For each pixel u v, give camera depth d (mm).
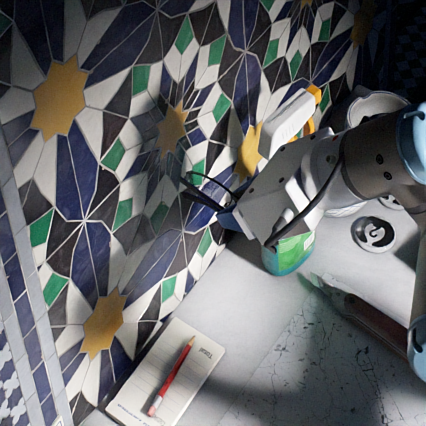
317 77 1411
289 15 1281
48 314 1041
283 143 1176
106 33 973
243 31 1195
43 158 952
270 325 1240
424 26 3005
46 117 937
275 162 1029
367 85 1575
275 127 1159
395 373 1177
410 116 860
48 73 919
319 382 1176
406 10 3066
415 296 852
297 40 1322
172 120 1124
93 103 991
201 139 1192
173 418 1154
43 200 973
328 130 1003
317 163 943
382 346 1204
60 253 1024
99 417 1171
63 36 921
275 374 1188
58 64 927
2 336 988
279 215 975
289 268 1283
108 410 1167
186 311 1265
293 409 1154
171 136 1133
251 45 1222
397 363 1186
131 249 1137
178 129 1141
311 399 1161
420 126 852
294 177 958
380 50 1574
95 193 1042
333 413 1147
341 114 1495
